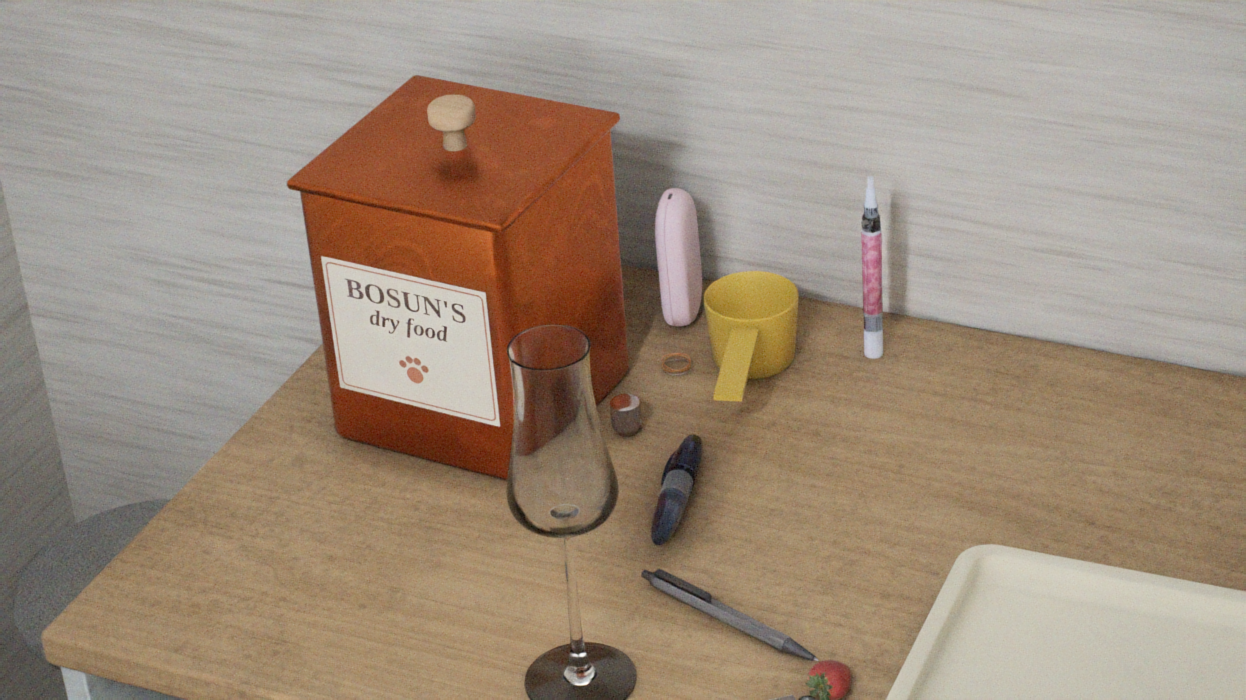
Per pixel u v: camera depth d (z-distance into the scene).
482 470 1.751
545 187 1.671
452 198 1.662
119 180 2.143
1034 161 1.783
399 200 1.664
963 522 1.682
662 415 1.801
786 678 1.568
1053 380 1.806
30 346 2.278
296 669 1.603
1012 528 1.674
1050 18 1.722
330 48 1.982
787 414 1.793
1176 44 1.695
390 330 1.723
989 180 1.805
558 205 1.698
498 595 1.650
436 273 1.679
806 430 1.776
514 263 1.661
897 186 1.838
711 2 1.823
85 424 2.313
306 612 1.648
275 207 2.088
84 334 2.254
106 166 2.141
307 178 1.695
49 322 2.265
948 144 1.804
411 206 1.658
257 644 1.625
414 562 1.683
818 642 1.594
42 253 2.224
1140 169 1.753
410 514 1.726
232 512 1.740
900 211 1.848
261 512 1.738
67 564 2.098
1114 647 1.567
